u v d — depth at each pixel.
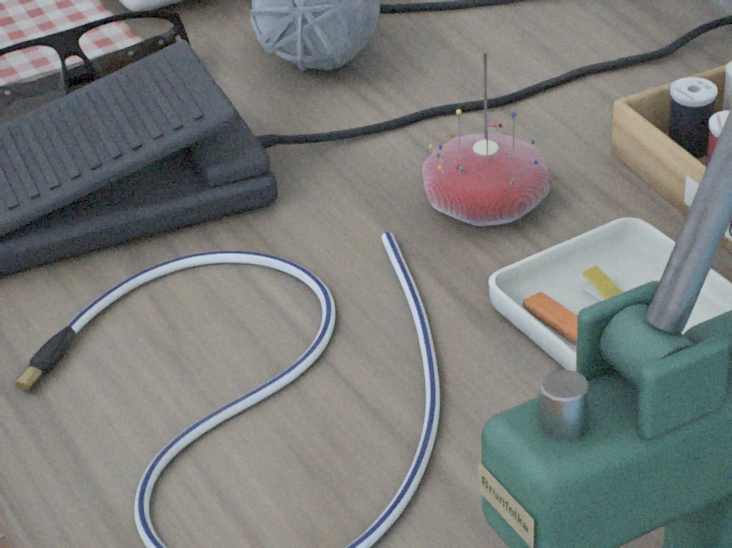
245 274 0.957
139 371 0.896
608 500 0.595
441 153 0.988
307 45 1.077
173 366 0.898
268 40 1.093
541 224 0.983
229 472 0.835
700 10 1.167
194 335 0.917
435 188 0.972
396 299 0.935
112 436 0.858
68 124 0.992
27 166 0.976
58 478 0.836
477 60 1.127
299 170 1.035
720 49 1.126
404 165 1.035
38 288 0.954
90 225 0.964
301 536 0.800
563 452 0.586
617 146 1.027
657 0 1.180
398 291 0.940
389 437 0.850
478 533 0.797
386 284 0.945
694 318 0.908
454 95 1.094
